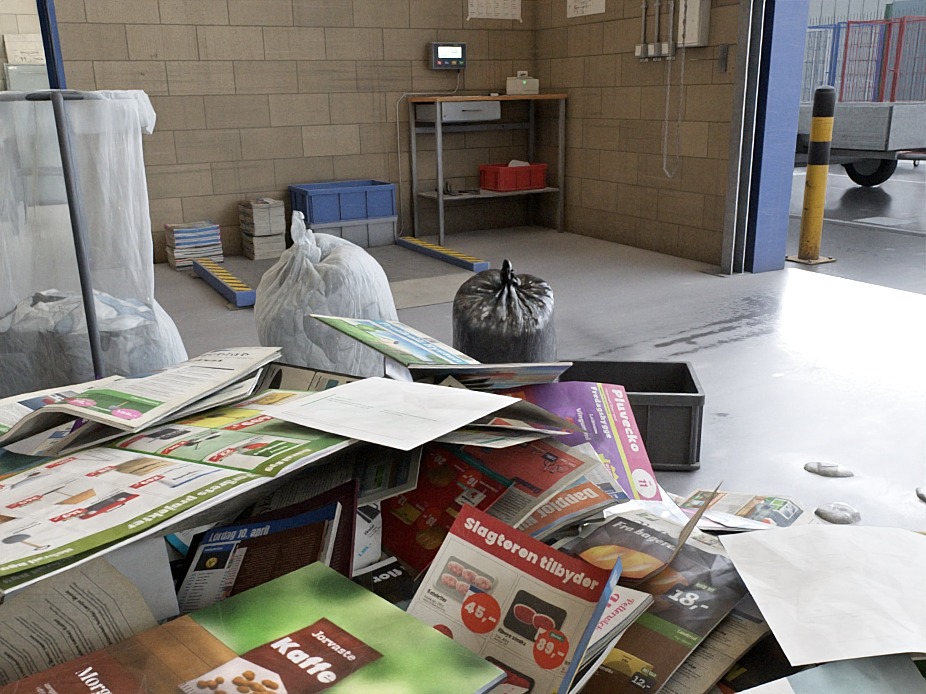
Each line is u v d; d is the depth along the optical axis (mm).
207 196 5326
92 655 619
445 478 981
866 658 731
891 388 2863
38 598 681
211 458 776
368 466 999
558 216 6087
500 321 2685
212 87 5178
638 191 5387
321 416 825
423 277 4535
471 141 6088
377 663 636
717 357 3229
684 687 772
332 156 5637
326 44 5434
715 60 4604
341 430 781
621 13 5269
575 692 704
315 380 1180
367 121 5689
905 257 5002
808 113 7355
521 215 6441
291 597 716
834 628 751
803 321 3696
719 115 4687
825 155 4752
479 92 6020
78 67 4817
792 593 805
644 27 5085
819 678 709
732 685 784
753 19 4293
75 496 718
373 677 620
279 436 809
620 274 4707
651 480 1280
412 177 5904
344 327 1390
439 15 5739
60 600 685
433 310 4015
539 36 6079
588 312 3920
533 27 6090
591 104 5673
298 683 607
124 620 689
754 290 4274
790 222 6365
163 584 855
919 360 3145
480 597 721
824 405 2724
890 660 730
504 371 1171
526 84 5841
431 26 5732
